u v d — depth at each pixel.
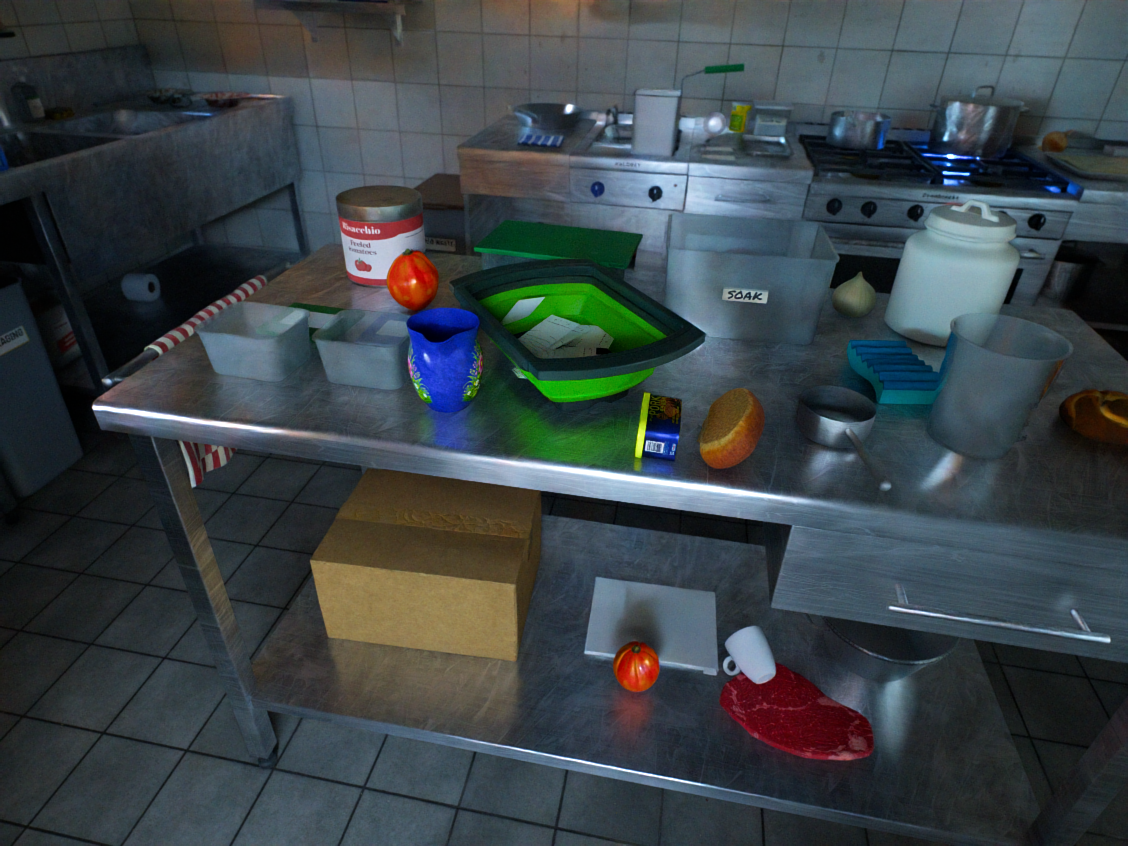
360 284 1.305
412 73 2.959
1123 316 2.412
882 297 1.324
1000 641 0.871
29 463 2.125
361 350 1.085
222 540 2.005
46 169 1.969
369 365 1.045
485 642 1.372
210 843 1.311
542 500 2.194
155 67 3.152
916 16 2.529
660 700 1.328
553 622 1.482
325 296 1.261
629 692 1.341
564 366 0.819
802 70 2.686
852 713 1.294
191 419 0.919
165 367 1.024
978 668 1.409
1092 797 1.009
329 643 1.421
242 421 0.910
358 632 1.410
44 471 2.182
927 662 1.268
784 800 1.172
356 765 1.447
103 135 2.396
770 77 2.719
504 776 1.435
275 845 1.311
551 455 0.860
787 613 1.519
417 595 1.325
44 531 2.018
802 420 0.898
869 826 1.164
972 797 1.184
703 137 2.635
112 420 0.946
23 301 2.026
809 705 1.306
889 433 0.921
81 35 2.813
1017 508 0.795
